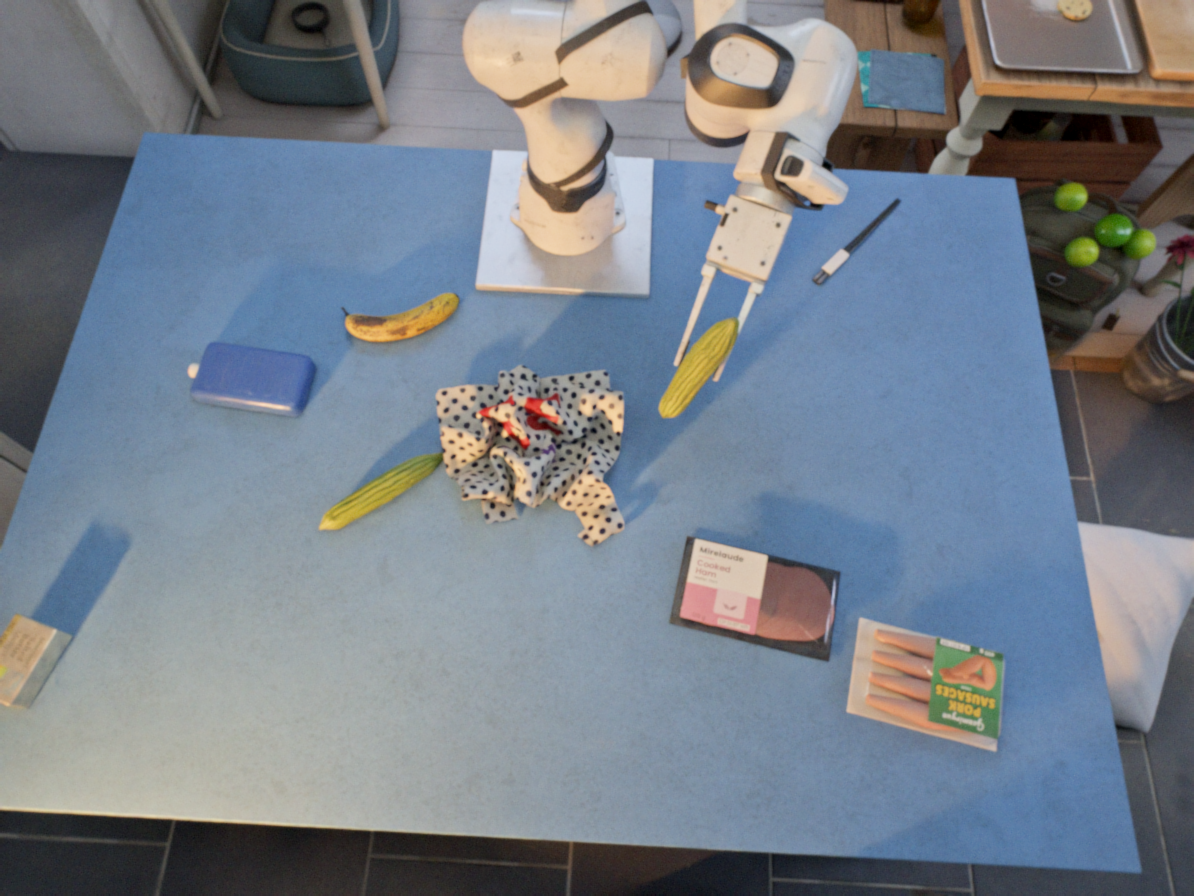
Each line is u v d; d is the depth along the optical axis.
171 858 1.701
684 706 1.105
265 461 1.231
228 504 1.204
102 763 1.065
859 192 1.445
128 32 2.100
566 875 1.700
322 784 1.060
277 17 2.540
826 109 0.920
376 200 1.421
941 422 1.274
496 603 1.154
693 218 1.417
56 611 1.139
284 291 1.346
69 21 1.960
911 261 1.390
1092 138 2.283
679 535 1.197
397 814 1.048
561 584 1.166
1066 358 2.196
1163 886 1.712
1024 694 1.118
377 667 1.117
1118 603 1.680
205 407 1.263
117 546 1.176
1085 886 1.709
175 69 2.331
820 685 1.118
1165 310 1.988
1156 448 2.098
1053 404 1.290
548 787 1.063
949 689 1.087
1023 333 1.339
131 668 1.112
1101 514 2.028
